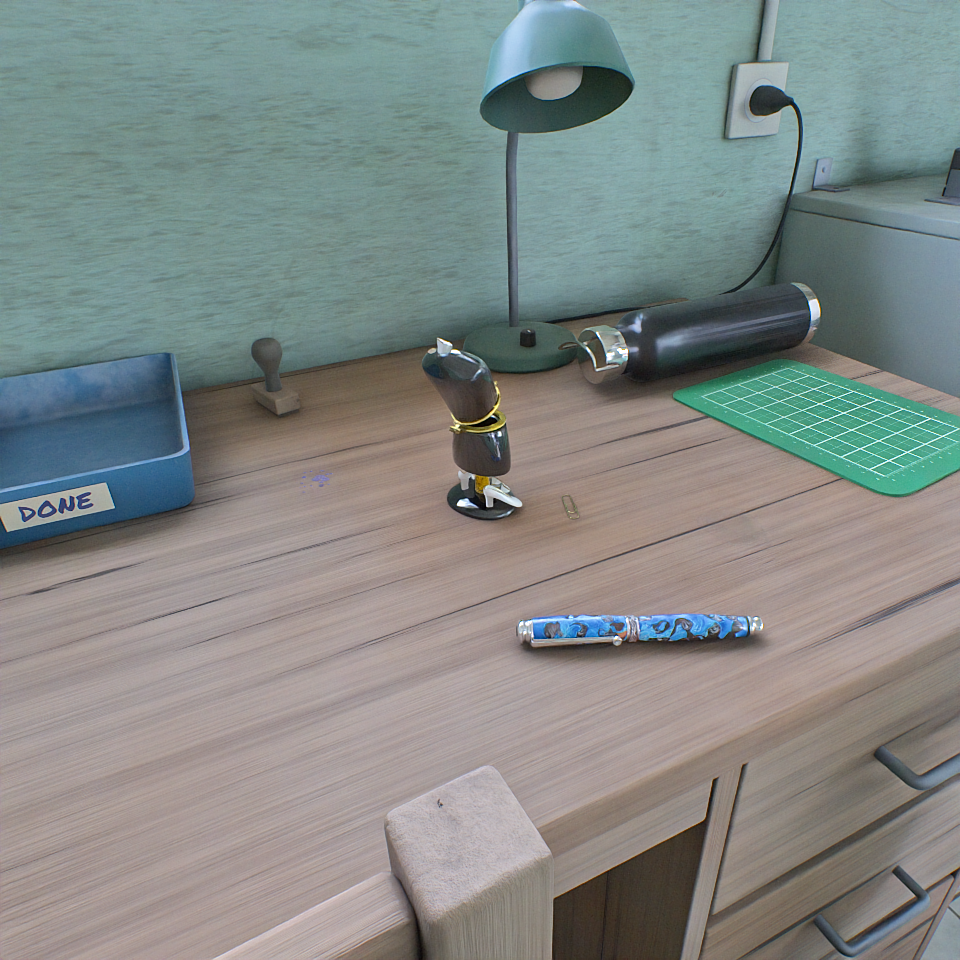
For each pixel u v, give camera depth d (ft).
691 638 1.315
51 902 0.953
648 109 2.836
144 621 1.442
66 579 1.573
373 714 1.213
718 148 3.058
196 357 2.513
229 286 2.456
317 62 2.270
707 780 1.167
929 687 1.649
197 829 1.039
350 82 2.336
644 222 3.063
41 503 1.643
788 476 1.850
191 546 1.668
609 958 2.186
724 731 1.157
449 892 0.554
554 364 2.544
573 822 1.044
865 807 1.819
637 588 1.478
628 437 2.073
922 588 1.447
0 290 2.177
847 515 1.685
